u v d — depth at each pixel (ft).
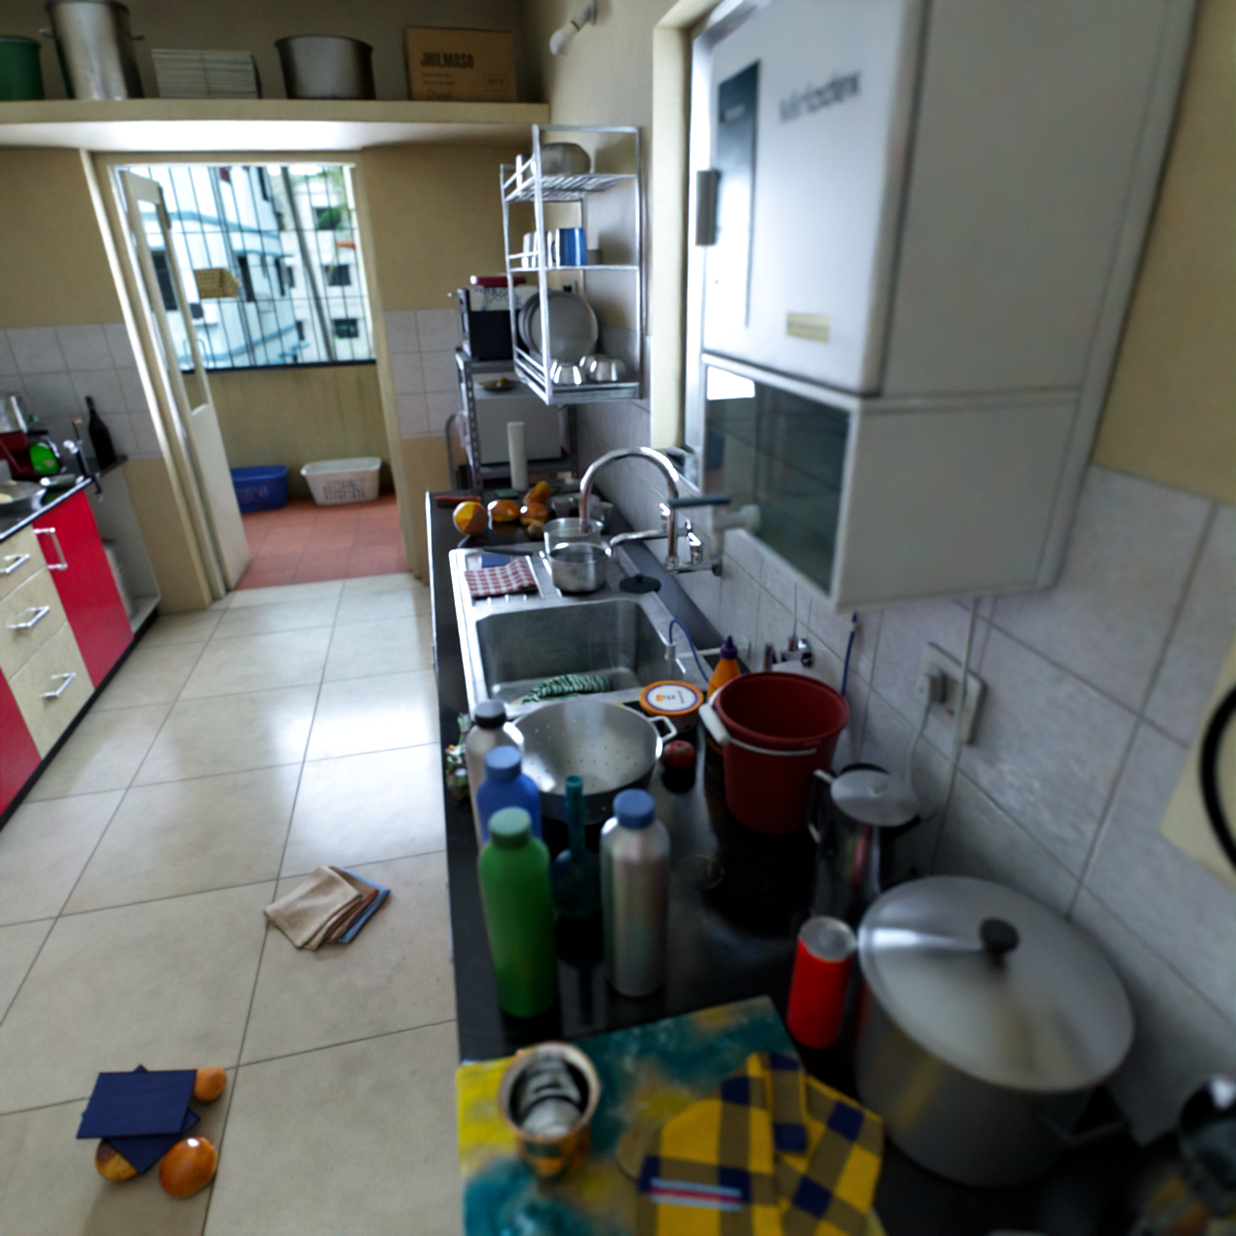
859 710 3.677
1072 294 1.919
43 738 8.506
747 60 2.257
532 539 7.517
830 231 1.935
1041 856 2.566
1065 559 2.308
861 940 2.337
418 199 11.085
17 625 8.266
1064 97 1.694
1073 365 2.012
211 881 7.149
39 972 6.214
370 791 8.369
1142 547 2.039
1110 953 2.315
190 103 8.441
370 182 10.842
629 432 7.377
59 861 7.415
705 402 3.016
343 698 10.198
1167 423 1.936
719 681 4.025
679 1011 2.746
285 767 8.795
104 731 9.549
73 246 10.304
